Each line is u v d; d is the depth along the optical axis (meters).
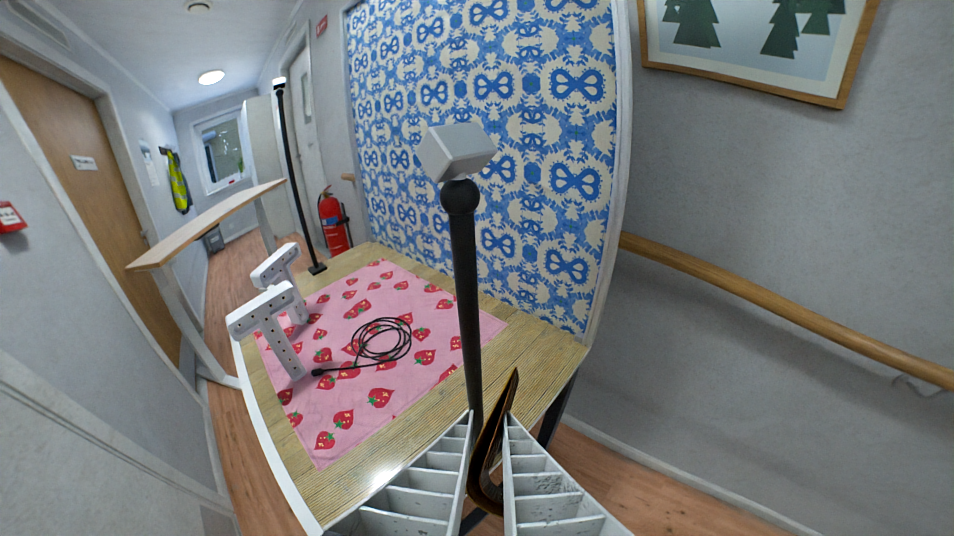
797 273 0.311
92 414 0.255
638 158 0.520
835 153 0.180
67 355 0.246
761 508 0.440
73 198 0.394
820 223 0.243
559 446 1.018
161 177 1.423
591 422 1.000
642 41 0.352
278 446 0.374
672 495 0.688
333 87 1.245
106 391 0.338
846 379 0.236
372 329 0.652
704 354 0.565
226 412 1.067
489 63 0.435
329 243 1.760
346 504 0.305
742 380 0.481
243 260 2.760
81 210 0.436
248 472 0.808
